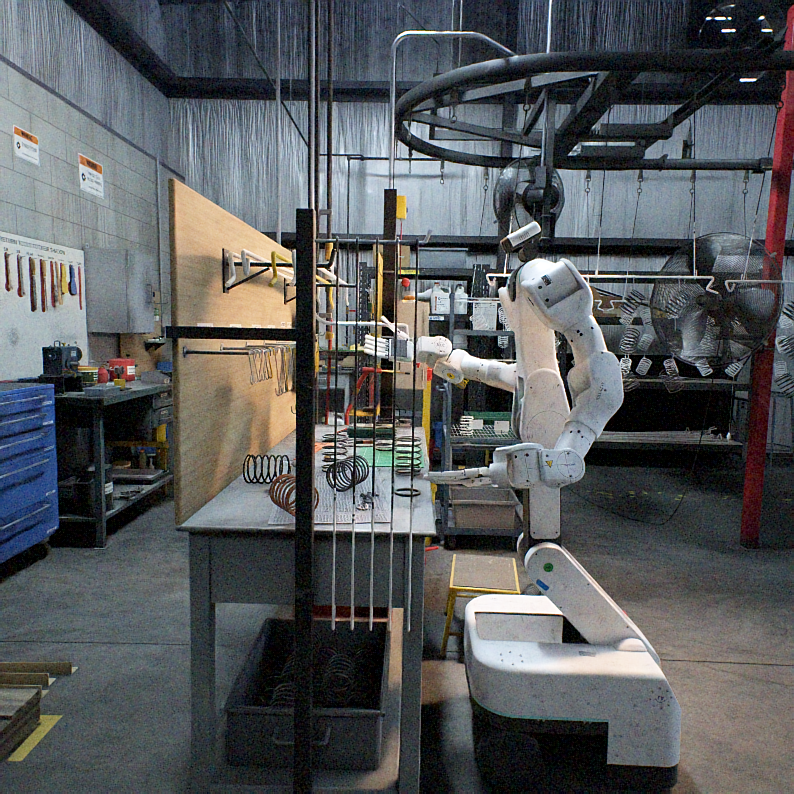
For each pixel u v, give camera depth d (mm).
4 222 3849
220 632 2757
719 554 3878
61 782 1864
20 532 3272
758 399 3856
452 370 2162
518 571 3518
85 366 4536
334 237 6671
